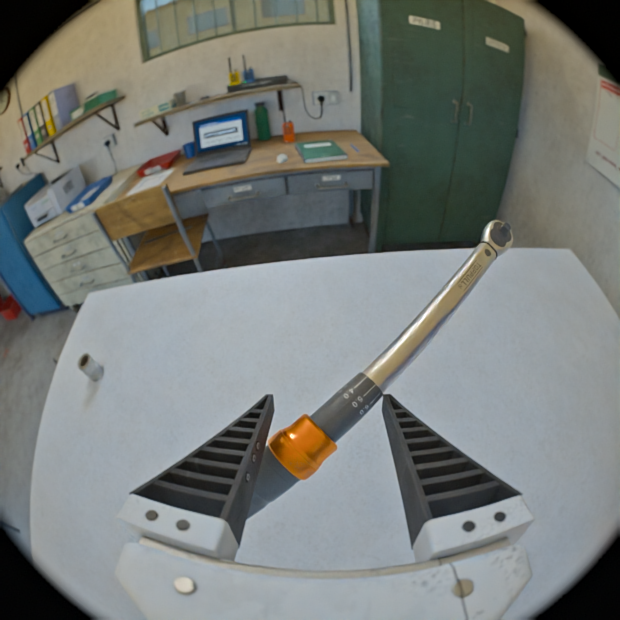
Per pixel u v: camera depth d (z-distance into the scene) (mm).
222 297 497
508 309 434
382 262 531
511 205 1555
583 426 265
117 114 1206
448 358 385
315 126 1543
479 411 325
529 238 1440
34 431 1035
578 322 394
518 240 1564
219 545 55
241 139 1319
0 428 971
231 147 1341
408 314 445
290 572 50
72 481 260
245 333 441
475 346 393
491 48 746
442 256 535
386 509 260
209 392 376
